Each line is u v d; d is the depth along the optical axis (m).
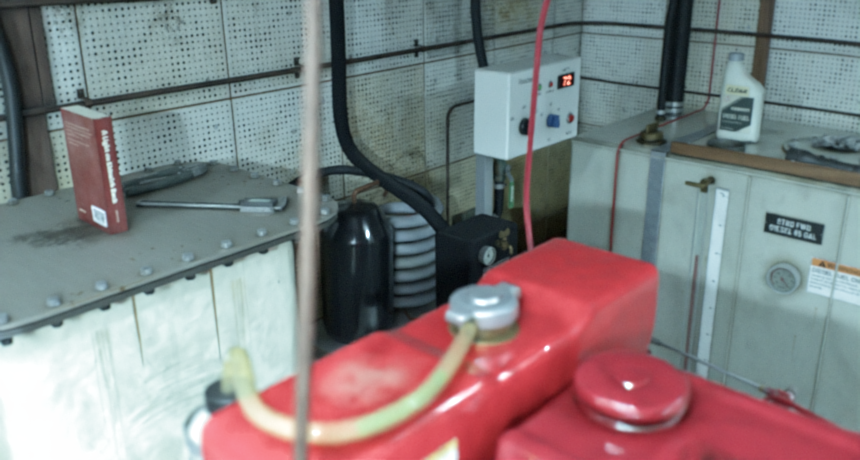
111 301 1.013
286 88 1.835
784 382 1.951
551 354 0.701
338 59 1.784
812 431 0.621
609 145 2.115
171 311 1.156
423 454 0.591
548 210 2.778
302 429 0.473
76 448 1.093
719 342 2.042
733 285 1.976
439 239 1.735
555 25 2.510
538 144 1.901
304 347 0.463
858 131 2.180
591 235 2.221
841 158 1.908
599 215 2.186
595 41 2.652
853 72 2.150
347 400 0.607
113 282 1.032
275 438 0.564
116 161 1.169
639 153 2.052
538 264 0.828
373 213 1.718
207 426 0.587
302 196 0.448
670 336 2.135
